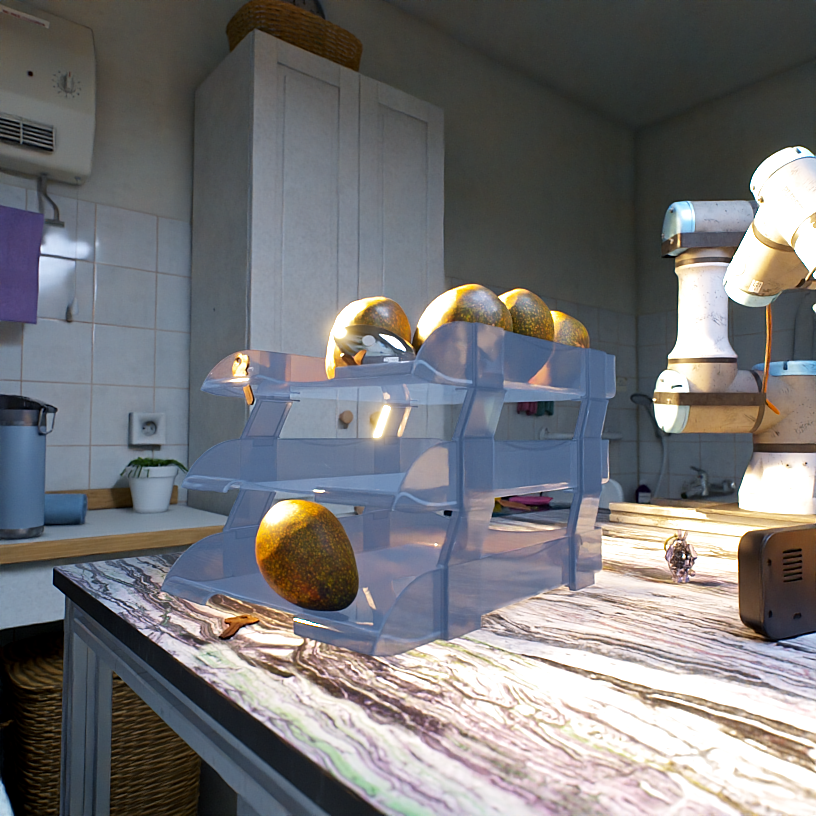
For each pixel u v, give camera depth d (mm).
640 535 912
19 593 1128
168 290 1746
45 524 1321
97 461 1622
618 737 303
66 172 1538
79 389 1601
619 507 1043
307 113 1604
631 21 2363
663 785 262
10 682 1207
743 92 2819
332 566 482
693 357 895
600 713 329
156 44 1755
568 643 440
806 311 2534
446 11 2310
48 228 1569
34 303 1447
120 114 1690
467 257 2470
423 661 404
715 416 892
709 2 2258
